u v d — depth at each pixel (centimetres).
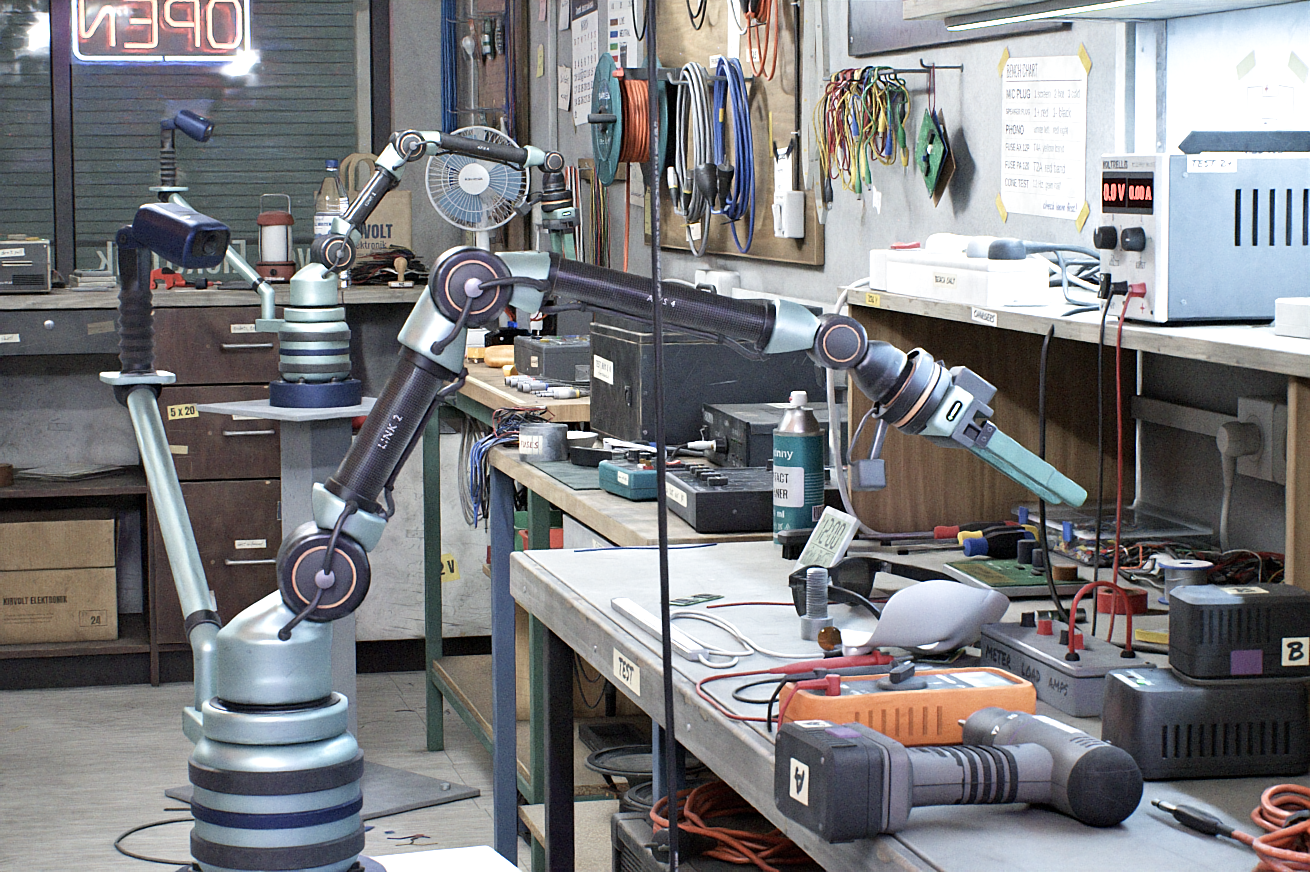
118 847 484.1
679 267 548.6
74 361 674.1
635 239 587.7
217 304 631.5
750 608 265.1
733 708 216.0
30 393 672.2
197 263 248.7
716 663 235.7
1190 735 189.2
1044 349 245.8
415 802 514.5
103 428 677.3
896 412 218.0
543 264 213.0
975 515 316.7
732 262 507.1
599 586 279.5
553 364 485.6
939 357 313.8
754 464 370.1
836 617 259.5
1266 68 284.5
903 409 217.7
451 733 584.0
